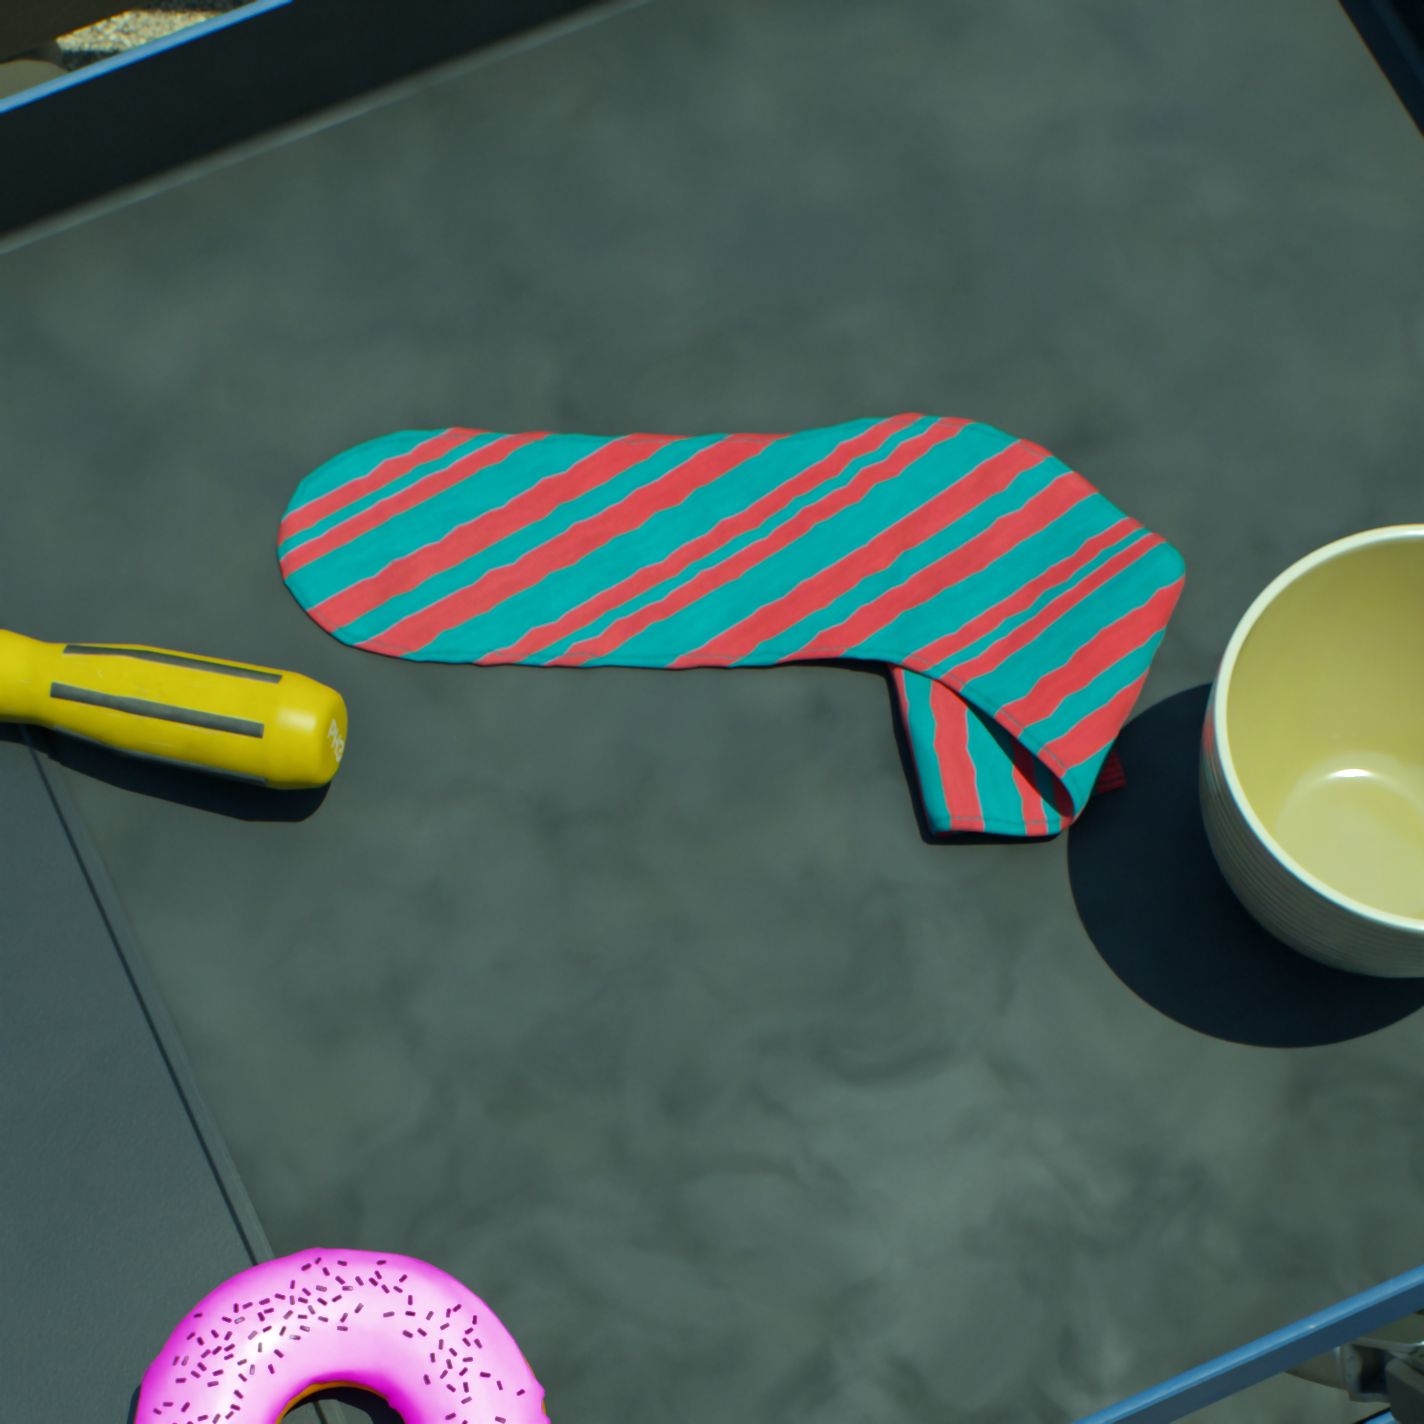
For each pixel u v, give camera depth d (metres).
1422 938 0.660
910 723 0.747
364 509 0.770
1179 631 0.762
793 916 0.742
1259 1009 0.735
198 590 0.767
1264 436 0.777
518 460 0.774
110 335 0.787
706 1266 0.719
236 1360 0.675
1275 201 0.796
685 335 0.786
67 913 0.743
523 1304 0.717
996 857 0.746
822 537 0.768
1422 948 0.666
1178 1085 0.730
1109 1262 0.718
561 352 0.785
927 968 0.739
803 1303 0.716
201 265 0.792
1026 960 0.739
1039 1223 0.721
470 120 0.804
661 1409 0.710
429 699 0.759
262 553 0.770
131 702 0.721
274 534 0.771
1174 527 0.770
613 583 0.764
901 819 0.749
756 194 0.797
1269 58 0.807
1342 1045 0.733
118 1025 0.735
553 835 0.749
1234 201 0.796
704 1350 0.713
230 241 0.794
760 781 0.752
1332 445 0.776
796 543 0.767
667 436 0.777
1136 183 0.797
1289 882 0.664
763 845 0.748
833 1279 0.718
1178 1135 0.727
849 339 0.785
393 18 0.780
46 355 0.785
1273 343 0.784
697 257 0.792
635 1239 0.721
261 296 0.790
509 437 0.776
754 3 0.813
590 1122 0.729
